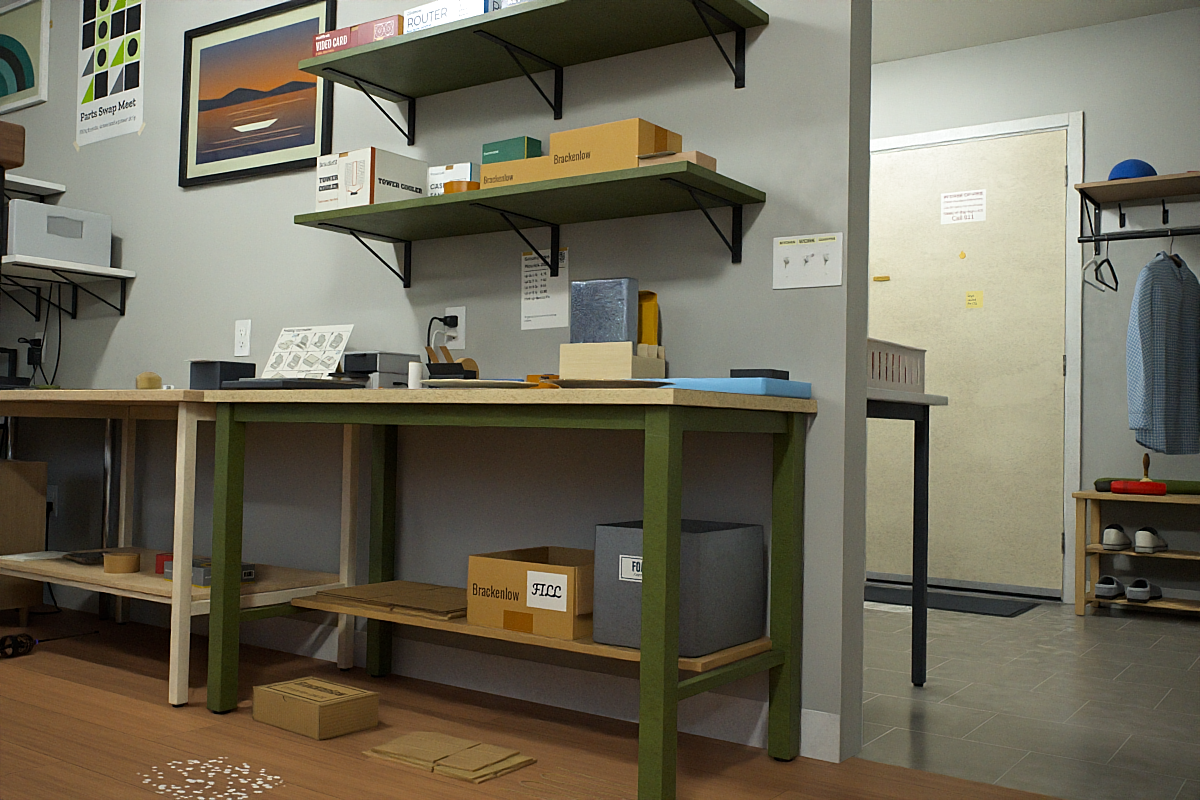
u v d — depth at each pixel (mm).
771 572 2359
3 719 2533
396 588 2839
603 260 2732
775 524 2358
